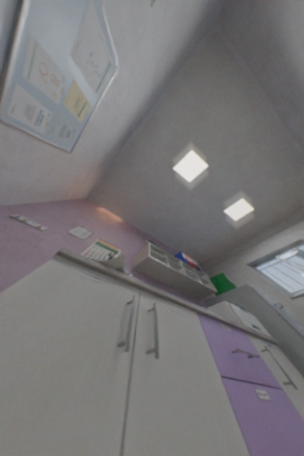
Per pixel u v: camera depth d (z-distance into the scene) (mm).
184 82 1391
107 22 571
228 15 1095
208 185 1994
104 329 318
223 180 1949
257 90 1411
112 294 417
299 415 462
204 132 1629
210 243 2642
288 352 841
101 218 1807
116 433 204
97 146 1259
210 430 277
